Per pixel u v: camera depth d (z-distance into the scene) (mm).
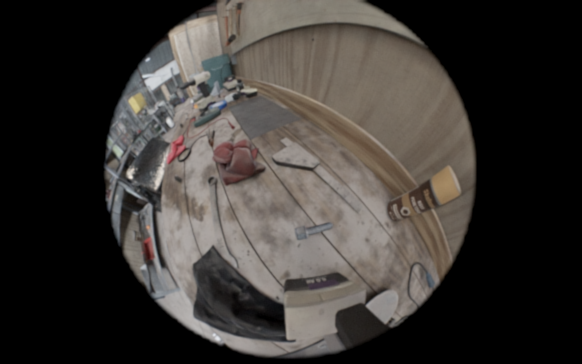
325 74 250
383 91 155
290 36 206
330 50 175
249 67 559
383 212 218
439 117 63
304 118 423
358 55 136
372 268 144
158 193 440
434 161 110
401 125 162
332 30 116
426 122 99
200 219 194
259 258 168
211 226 190
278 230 201
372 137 243
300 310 60
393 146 208
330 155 315
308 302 71
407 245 154
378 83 152
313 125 397
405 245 156
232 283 126
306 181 264
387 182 249
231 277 132
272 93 509
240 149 217
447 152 69
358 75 178
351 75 193
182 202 209
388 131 203
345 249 178
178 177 228
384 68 113
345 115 295
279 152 285
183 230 169
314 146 332
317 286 105
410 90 96
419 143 136
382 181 265
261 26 202
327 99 312
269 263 163
